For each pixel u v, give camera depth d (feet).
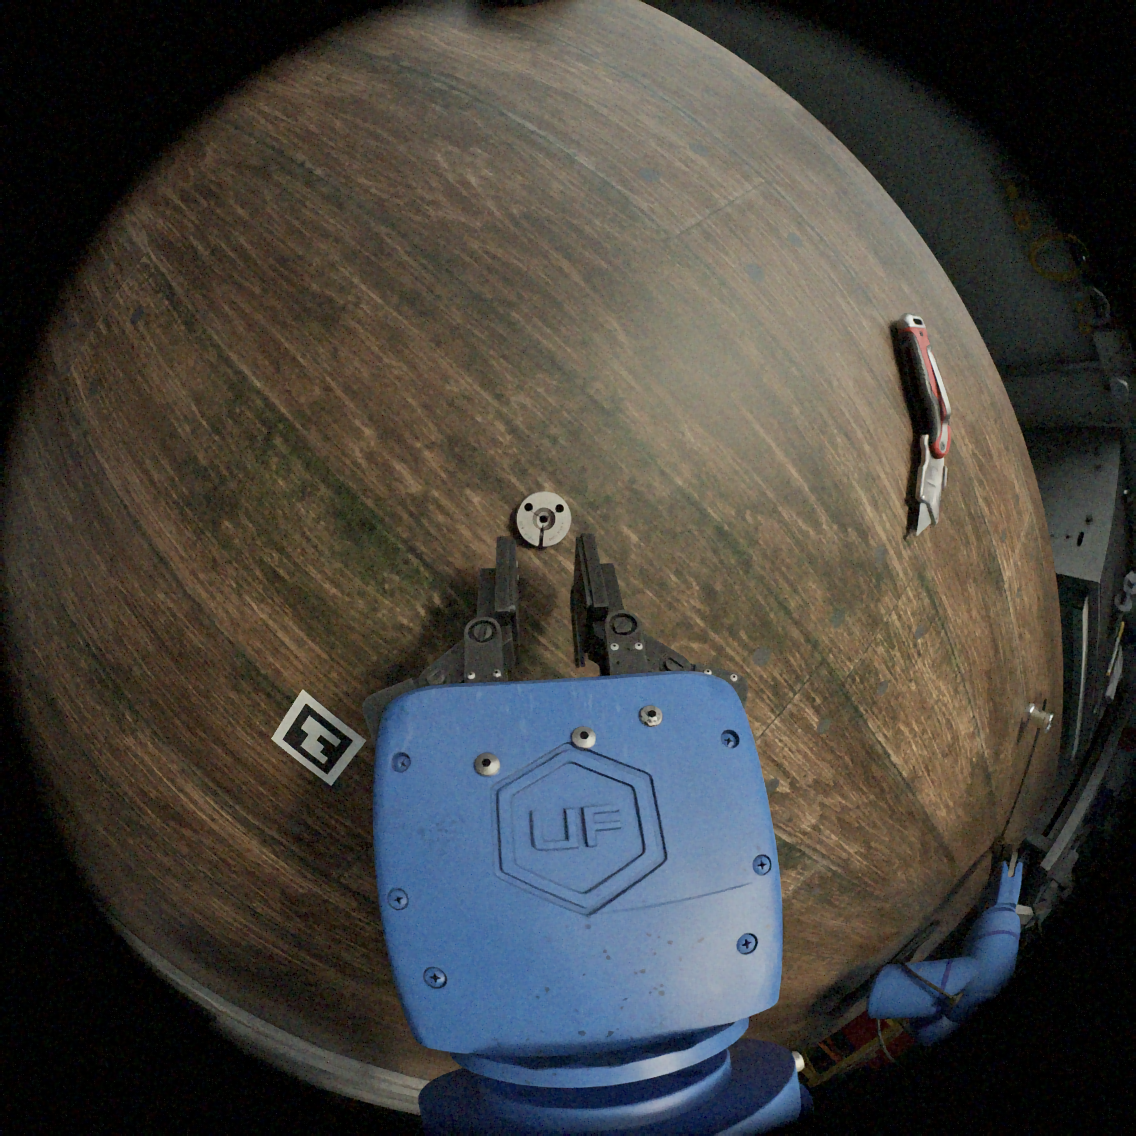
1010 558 1.016
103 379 0.449
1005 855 1.237
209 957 0.636
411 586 0.663
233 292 0.511
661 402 0.703
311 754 0.658
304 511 0.610
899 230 0.767
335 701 0.658
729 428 0.733
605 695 0.371
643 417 0.700
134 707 0.555
